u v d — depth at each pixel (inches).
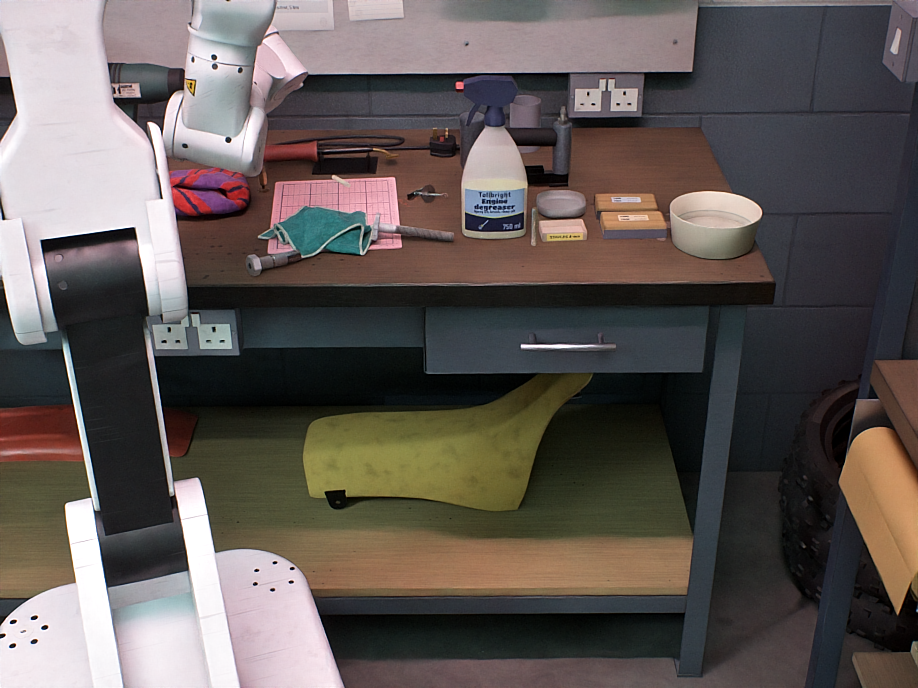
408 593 90.39
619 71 95.89
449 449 96.20
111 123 59.24
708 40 96.04
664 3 93.23
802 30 95.63
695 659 93.18
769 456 115.95
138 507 68.19
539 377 96.86
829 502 94.33
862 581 93.85
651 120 99.33
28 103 57.70
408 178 90.04
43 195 59.47
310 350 110.20
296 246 79.56
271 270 77.28
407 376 111.56
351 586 90.35
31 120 58.03
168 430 106.58
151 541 68.92
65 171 59.38
